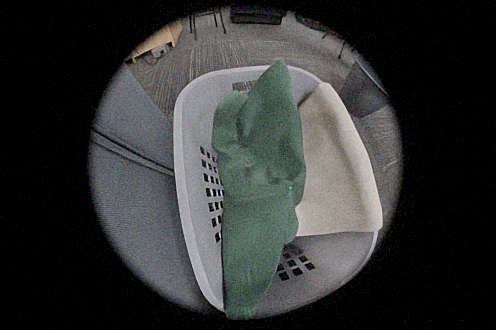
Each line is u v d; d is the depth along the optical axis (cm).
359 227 20.2
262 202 31.0
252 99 33.7
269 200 30.7
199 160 27.3
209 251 19.7
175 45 74.4
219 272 19.7
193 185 21.8
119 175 11.6
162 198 20.6
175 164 20.3
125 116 12.8
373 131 55.7
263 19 83.6
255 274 18.4
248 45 72.2
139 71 65.3
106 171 9.5
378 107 40.3
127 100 12.9
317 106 29.5
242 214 29.0
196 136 28.5
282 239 24.6
